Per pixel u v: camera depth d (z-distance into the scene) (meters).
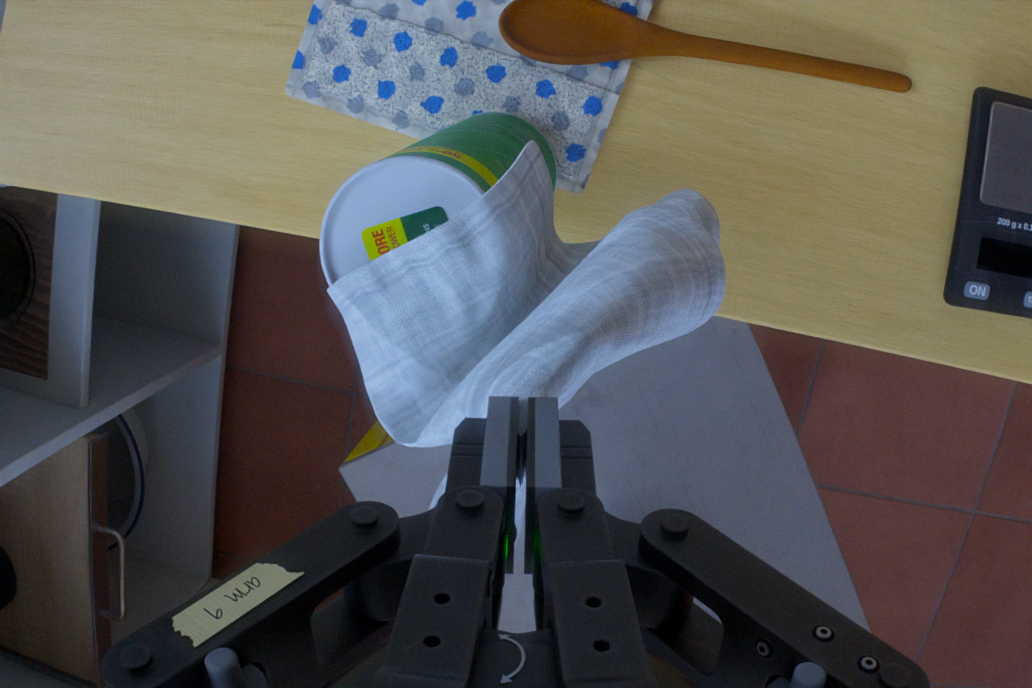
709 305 0.259
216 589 0.130
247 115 0.467
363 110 0.456
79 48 0.466
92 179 0.483
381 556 0.145
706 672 0.142
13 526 0.927
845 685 0.115
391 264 0.288
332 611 0.154
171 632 0.121
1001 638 1.308
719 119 0.446
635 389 0.682
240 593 0.130
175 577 1.290
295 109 0.464
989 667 1.322
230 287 1.202
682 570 0.140
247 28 0.456
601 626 0.120
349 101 0.456
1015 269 0.434
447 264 0.286
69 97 0.473
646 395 0.682
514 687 0.117
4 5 0.567
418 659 0.113
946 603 1.301
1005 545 1.269
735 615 0.131
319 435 1.326
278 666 0.131
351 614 0.152
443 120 0.454
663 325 0.241
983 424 1.229
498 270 0.288
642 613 0.151
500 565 0.157
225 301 1.199
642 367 0.678
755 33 0.434
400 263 0.287
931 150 0.438
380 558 0.145
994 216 0.429
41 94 0.474
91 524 0.900
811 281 0.460
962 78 0.427
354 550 0.141
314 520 1.360
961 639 1.314
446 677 0.109
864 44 0.429
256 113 0.466
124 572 0.930
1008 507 1.255
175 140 0.474
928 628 1.315
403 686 0.106
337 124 0.464
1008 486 1.247
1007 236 0.431
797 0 0.427
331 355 1.295
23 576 0.943
